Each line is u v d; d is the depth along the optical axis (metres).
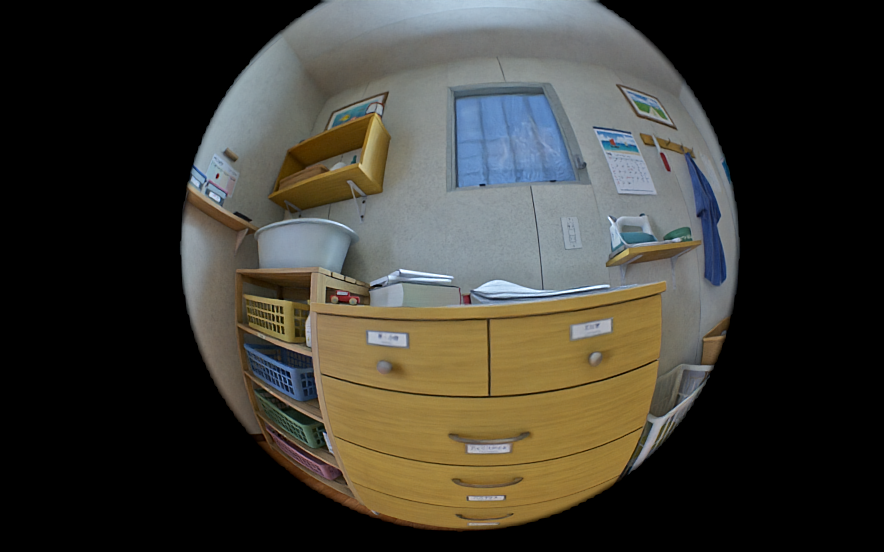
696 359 0.530
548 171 0.931
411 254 0.918
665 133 0.871
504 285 0.534
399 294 0.536
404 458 0.361
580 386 0.357
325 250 0.721
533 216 0.880
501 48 1.123
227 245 0.663
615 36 0.704
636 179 0.834
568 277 0.801
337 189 0.944
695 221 0.720
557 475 0.287
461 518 0.247
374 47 1.034
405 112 1.143
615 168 0.865
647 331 0.353
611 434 0.297
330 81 1.226
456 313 0.425
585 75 1.061
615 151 0.887
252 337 0.752
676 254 0.662
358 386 0.422
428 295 0.559
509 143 1.066
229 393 0.395
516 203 0.904
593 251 0.807
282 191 0.879
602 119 0.951
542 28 0.887
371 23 0.813
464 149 1.021
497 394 0.382
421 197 0.976
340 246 0.785
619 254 0.662
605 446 0.288
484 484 0.312
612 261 0.721
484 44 1.098
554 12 0.711
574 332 0.388
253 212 0.859
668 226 0.758
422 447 0.365
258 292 0.871
